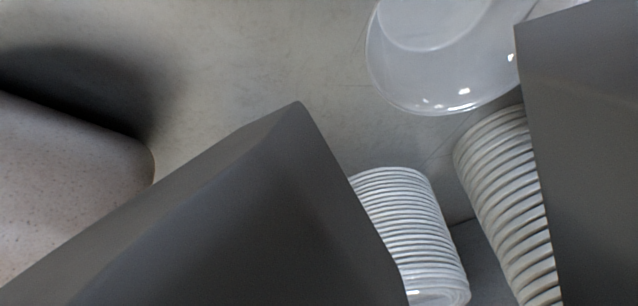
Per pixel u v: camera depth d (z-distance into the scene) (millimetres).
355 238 64
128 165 124
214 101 150
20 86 134
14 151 102
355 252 60
